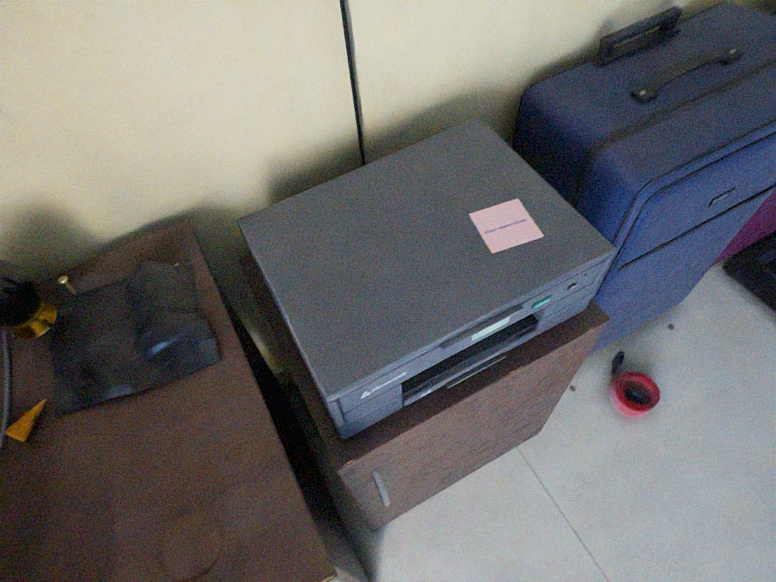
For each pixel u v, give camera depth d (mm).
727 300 1486
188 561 525
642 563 1140
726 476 1227
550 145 913
